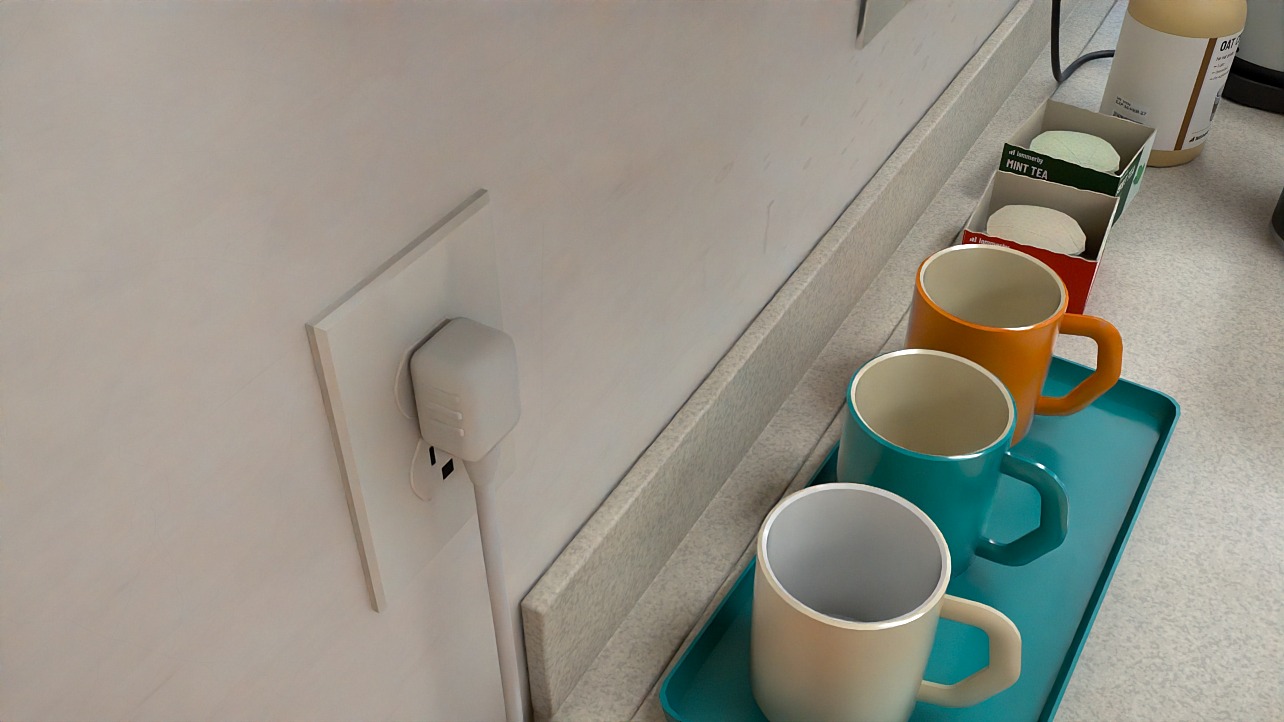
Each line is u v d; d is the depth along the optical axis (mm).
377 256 349
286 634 371
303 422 344
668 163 503
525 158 403
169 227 277
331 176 320
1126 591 616
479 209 379
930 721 552
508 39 371
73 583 286
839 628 477
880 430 640
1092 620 579
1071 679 574
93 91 247
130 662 313
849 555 563
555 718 557
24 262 246
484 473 395
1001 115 1008
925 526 520
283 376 329
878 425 637
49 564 278
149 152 265
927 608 483
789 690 518
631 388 547
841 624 477
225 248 294
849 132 711
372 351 353
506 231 407
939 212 892
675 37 471
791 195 656
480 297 396
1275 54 996
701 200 547
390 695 442
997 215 815
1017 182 834
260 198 299
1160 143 926
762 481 676
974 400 610
